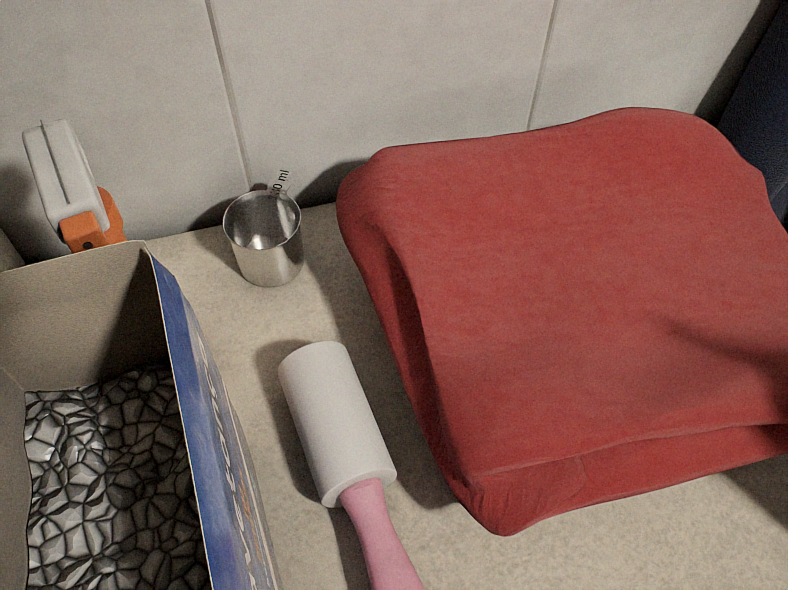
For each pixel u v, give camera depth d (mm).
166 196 586
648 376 440
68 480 344
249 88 521
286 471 494
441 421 431
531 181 536
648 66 615
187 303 346
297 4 476
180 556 312
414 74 552
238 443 400
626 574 458
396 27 513
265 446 504
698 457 429
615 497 425
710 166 565
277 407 520
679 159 557
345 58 522
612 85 622
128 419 365
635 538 471
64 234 326
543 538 470
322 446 454
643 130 555
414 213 503
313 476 461
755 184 575
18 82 468
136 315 349
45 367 359
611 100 637
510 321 474
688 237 530
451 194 517
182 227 621
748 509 482
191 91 510
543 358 448
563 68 590
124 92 495
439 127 606
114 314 343
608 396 422
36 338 339
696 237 532
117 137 525
